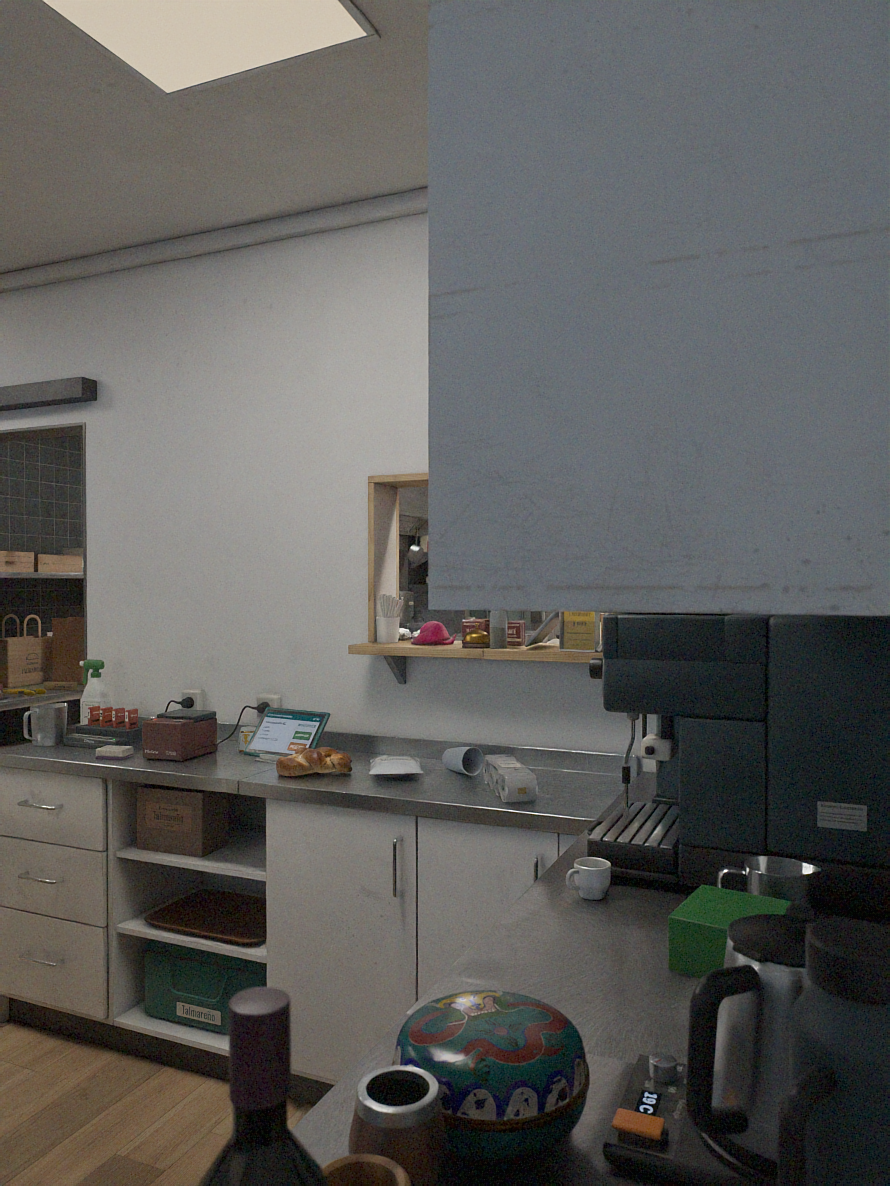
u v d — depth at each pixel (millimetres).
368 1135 710
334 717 2873
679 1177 758
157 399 3154
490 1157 767
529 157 809
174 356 3120
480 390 832
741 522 738
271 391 2954
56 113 2249
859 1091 538
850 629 1363
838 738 1372
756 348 731
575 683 2541
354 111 2241
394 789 2312
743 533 738
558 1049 811
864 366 699
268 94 2162
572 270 794
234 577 3028
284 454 2937
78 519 5185
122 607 3236
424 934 2210
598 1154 806
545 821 2063
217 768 2574
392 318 2764
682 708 1469
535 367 810
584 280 790
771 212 725
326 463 2871
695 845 1465
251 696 3006
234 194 2720
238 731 3005
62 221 2922
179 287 3106
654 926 1340
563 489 801
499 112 820
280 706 2953
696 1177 753
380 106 2217
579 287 792
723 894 1266
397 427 2763
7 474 4736
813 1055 558
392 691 2784
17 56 2006
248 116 2264
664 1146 783
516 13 812
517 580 820
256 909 2796
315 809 2336
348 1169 644
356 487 2826
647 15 764
